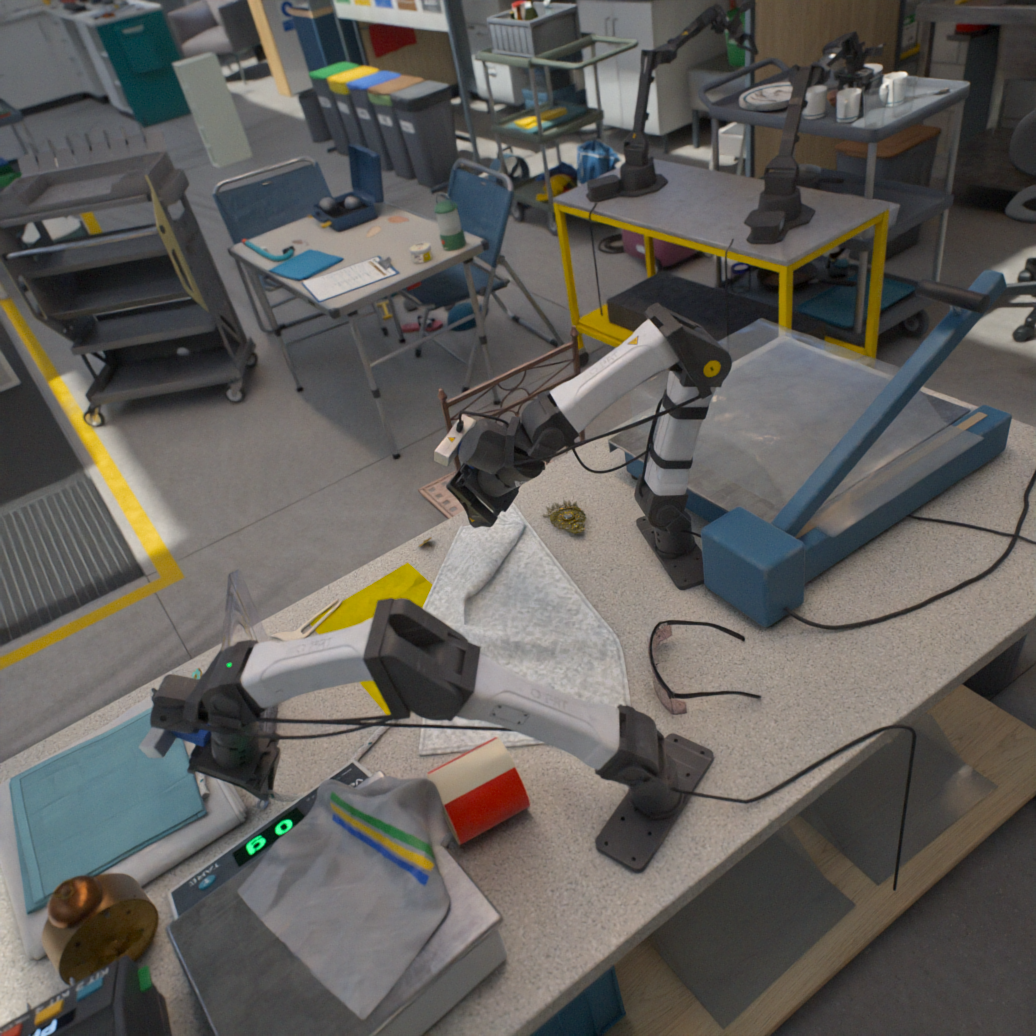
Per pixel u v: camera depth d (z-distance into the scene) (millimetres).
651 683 1331
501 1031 998
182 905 1117
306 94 7559
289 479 3633
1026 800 1842
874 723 1213
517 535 1632
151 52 8767
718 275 3803
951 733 1977
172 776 1324
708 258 4490
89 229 5196
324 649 1023
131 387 4268
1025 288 3554
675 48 3202
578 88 6713
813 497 1353
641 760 1072
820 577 1438
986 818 1818
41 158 3947
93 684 2892
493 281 3800
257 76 10206
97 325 4310
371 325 4643
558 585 1527
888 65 4562
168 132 8814
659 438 1404
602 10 5655
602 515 1660
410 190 6225
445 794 1130
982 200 4439
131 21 8699
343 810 1081
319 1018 947
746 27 3991
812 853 1820
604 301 4373
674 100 5698
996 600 1341
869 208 2864
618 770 1083
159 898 1205
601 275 4609
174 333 4037
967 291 1311
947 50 4671
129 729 1409
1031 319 3379
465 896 1019
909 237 4164
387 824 1041
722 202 3131
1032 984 1764
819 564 1414
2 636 3177
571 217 5302
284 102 8984
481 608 1517
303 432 3909
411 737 1334
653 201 3259
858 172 3956
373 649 979
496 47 4815
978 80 4606
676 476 1420
